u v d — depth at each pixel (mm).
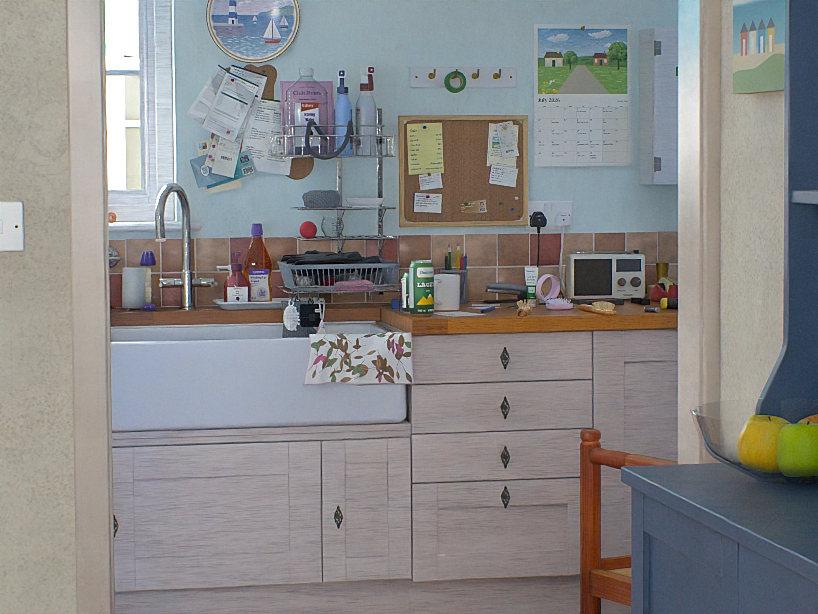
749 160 3624
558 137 6212
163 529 5446
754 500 2574
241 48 6004
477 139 6161
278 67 6046
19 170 3550
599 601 5334
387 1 6094
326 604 5578
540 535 5642
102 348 3582
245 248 6054
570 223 6209
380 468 5546
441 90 6141
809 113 2856
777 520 2432
